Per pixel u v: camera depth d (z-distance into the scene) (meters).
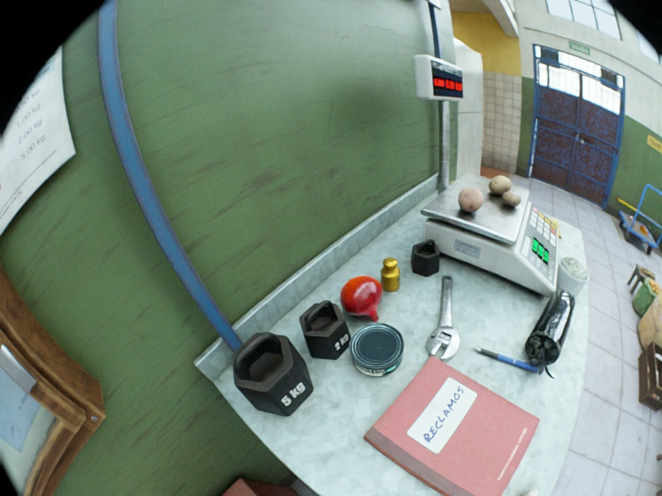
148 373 0.298
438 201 0.523
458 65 0.698
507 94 2.438
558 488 0.661
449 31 0.495
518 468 0.241
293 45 0.247
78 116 0.081
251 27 0.179
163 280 0.285
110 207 0.181
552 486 0.202
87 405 0.156
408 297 0.493
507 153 3.181
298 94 0.315
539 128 2.504
